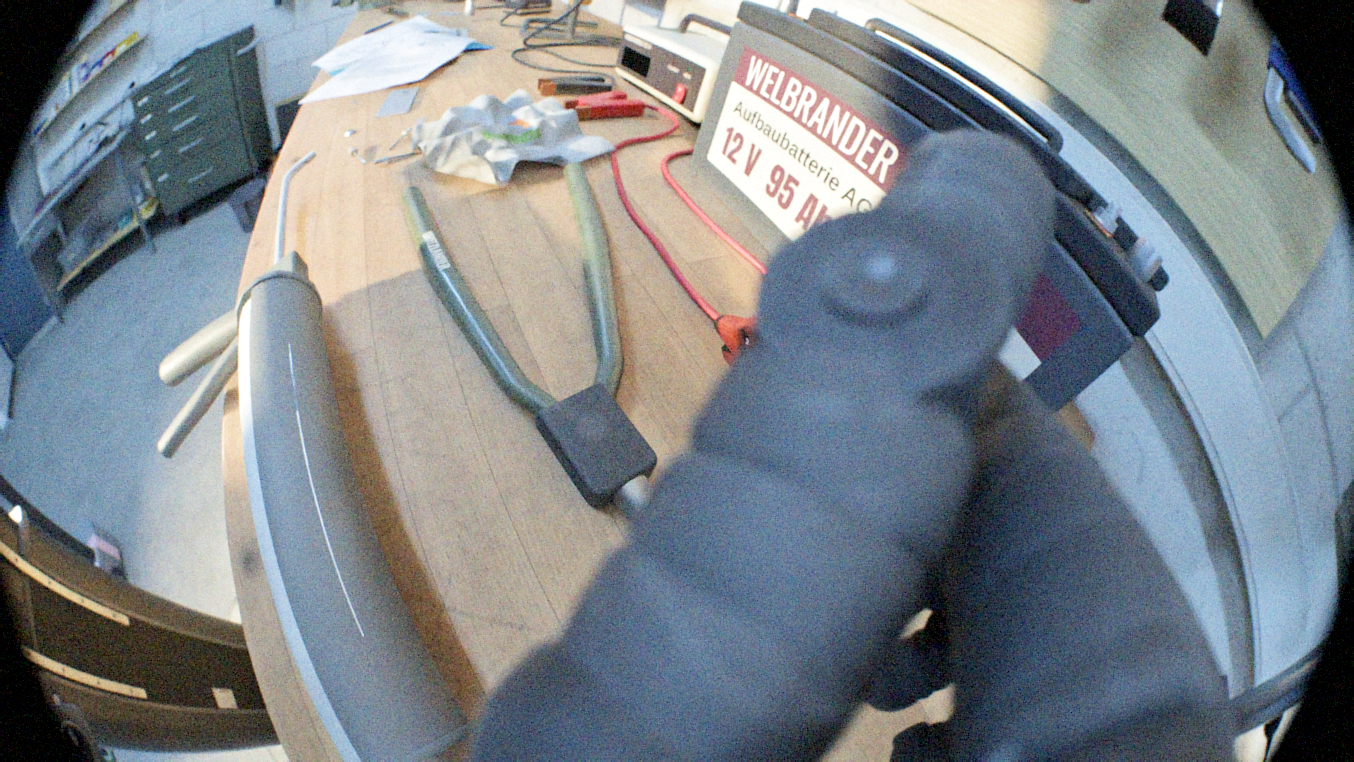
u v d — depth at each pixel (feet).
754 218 1.091
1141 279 0.398
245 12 2.619
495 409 0.677
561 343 0.781
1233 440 0.516
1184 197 0.538
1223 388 0.547
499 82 1.488
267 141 4.832
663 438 0.721
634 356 0.803
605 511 0.629
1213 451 0.601
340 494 0.414
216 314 3.465
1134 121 0.592
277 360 0.440
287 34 3.674
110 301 2.723
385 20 2.371
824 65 0.728
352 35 2.027
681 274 0.936
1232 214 0.380
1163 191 0.646
